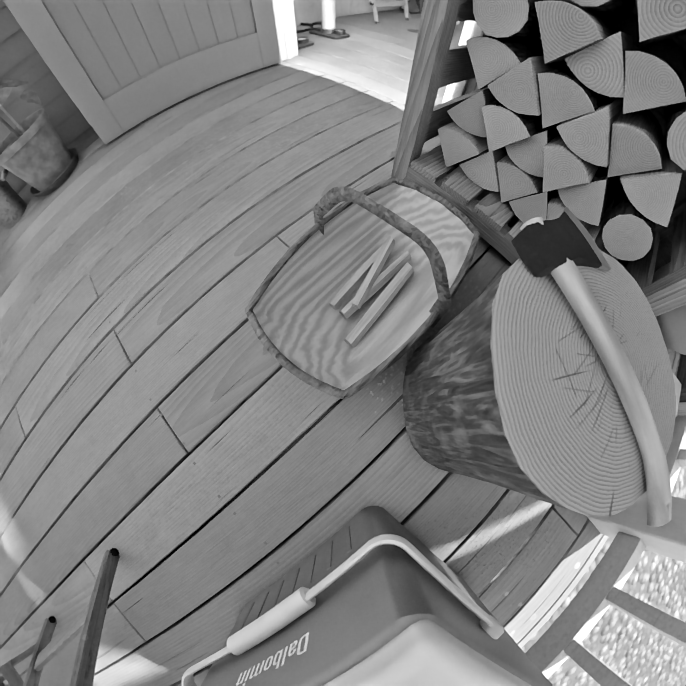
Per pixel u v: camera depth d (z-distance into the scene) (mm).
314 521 429
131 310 547
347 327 490
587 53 172
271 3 590
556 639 252
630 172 246
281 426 474
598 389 189
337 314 500
